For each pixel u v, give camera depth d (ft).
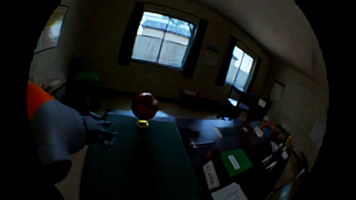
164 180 1.420
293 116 6.982
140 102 2.130
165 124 2.947
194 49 8.010
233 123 4.104
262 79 12.316
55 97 2.859
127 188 1.041
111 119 2.362
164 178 1.459
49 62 1.750
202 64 9.205
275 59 9.821
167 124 2.973
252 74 10.984
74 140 0.340
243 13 5.034
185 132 2.863
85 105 3.758
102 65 6.962
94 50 6.124
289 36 3.141
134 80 8.369
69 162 0.198
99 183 0.856
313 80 3.330
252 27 6.404
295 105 6.863
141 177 1.341
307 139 3.402
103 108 6.039
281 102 9.423
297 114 6.315
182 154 2.110
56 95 3.085
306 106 4.801
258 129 3.738
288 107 8.084
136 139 2.118
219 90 10.974
